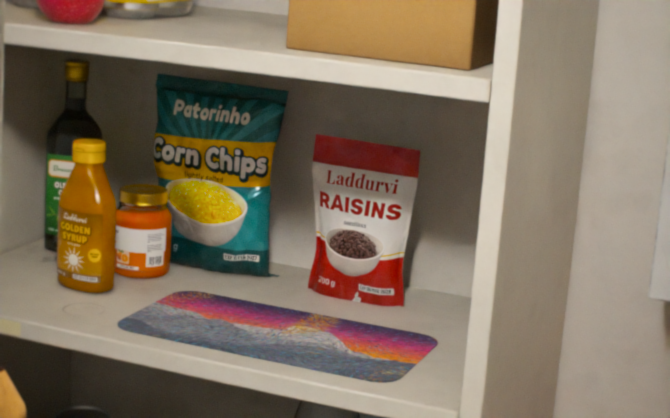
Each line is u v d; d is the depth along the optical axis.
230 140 1.641
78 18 1.408
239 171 1.645
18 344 1.769
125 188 1.645
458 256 1.666
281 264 1.748
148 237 1.623
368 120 1.676
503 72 1.215
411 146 1.662
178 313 1.515
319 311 1.566
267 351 1.414
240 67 1.304
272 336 1.462
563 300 1.602
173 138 1.679
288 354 1.410
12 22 1.403
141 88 1.783
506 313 1.319
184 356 1.388
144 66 1.775
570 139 1.496
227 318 1.511
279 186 1.736
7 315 1.466
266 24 1.549
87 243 1.549
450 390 1.345
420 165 1.662
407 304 1.617
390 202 1.577
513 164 1.253
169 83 1.697
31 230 1.760
